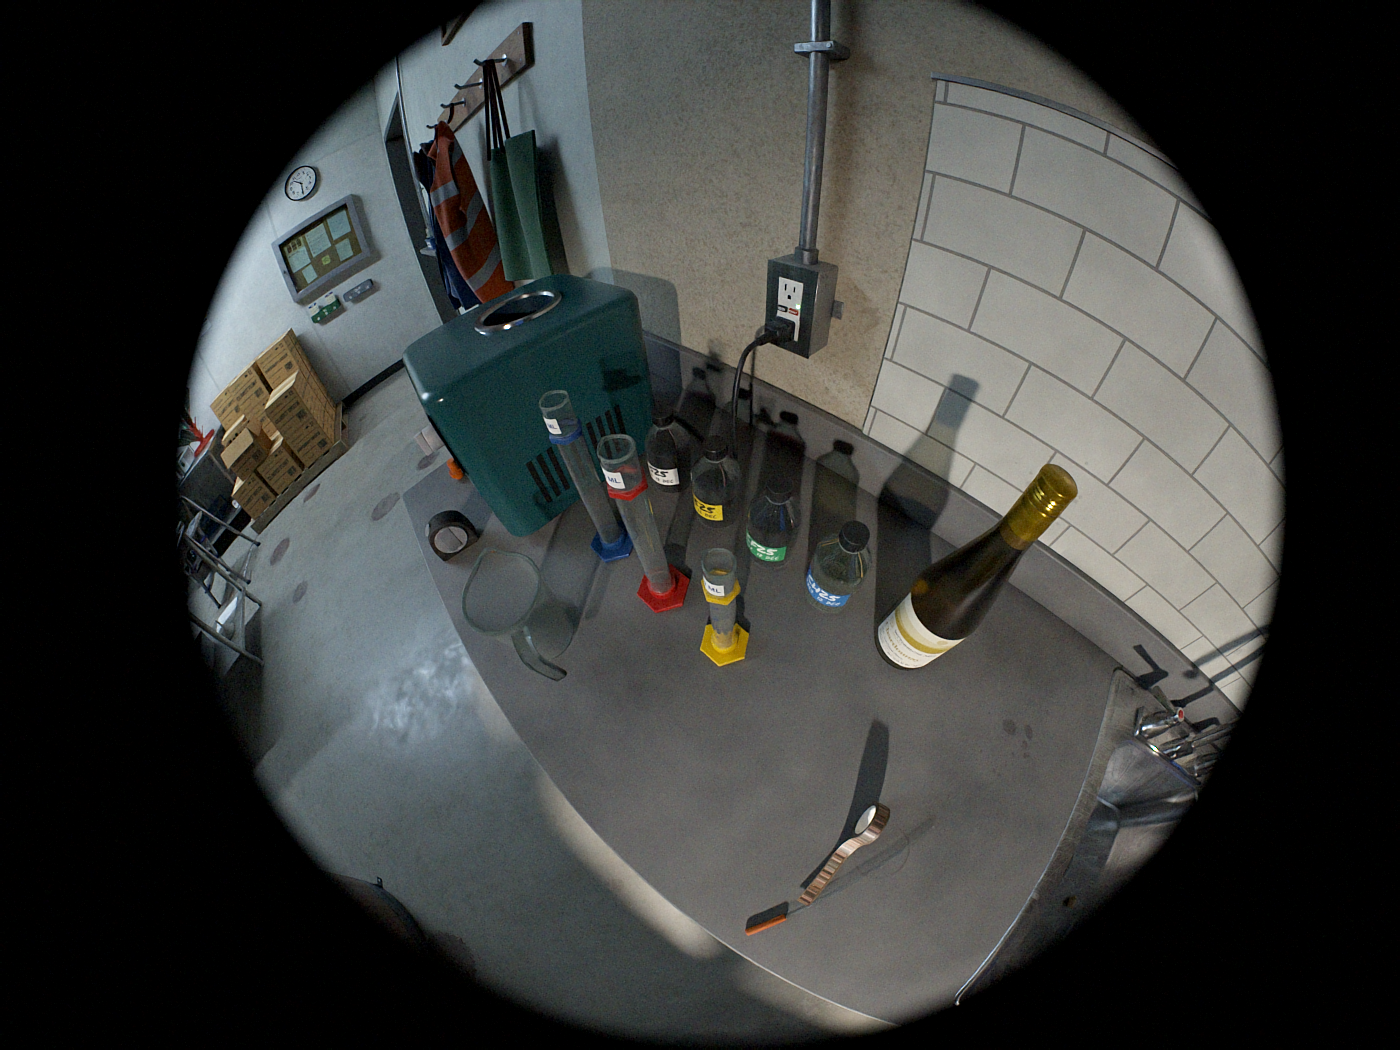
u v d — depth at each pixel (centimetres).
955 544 49.1
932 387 39.6
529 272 81.1
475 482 39.8
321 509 169.4
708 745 34.5
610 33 27.5
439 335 40.1
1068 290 22.4
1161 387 19.4
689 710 36.9
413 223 203.1
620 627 43.0
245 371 121.7
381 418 231.9
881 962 16.9
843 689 38.0
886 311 38.7
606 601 45.2
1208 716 20.5
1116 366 22.4
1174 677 26.2
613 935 62.0
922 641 31.9
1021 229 22.2
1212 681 20.7
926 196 26.2
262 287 121.0
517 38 31.0
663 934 64.0
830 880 24.5
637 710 36.7
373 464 195.6
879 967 16.4
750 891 24.2
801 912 22.3
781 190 36.4
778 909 22.7
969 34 11.3
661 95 34.0
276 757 65.9
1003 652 38.9
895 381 42.8
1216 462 16.6
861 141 26.6
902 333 38.2
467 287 110.9
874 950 18.1
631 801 30.3
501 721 107.1
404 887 54.4
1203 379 15.2
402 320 263.1
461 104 55.1
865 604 44.6
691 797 30.8
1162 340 17.3
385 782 81.6
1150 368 19.6
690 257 53.1
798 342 44.7
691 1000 46.1
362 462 197.8
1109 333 21.4
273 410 138.7
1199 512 19.9
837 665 39.8
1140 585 29.2
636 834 28.0
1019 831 24.1
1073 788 25.5
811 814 29.4
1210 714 20.1
